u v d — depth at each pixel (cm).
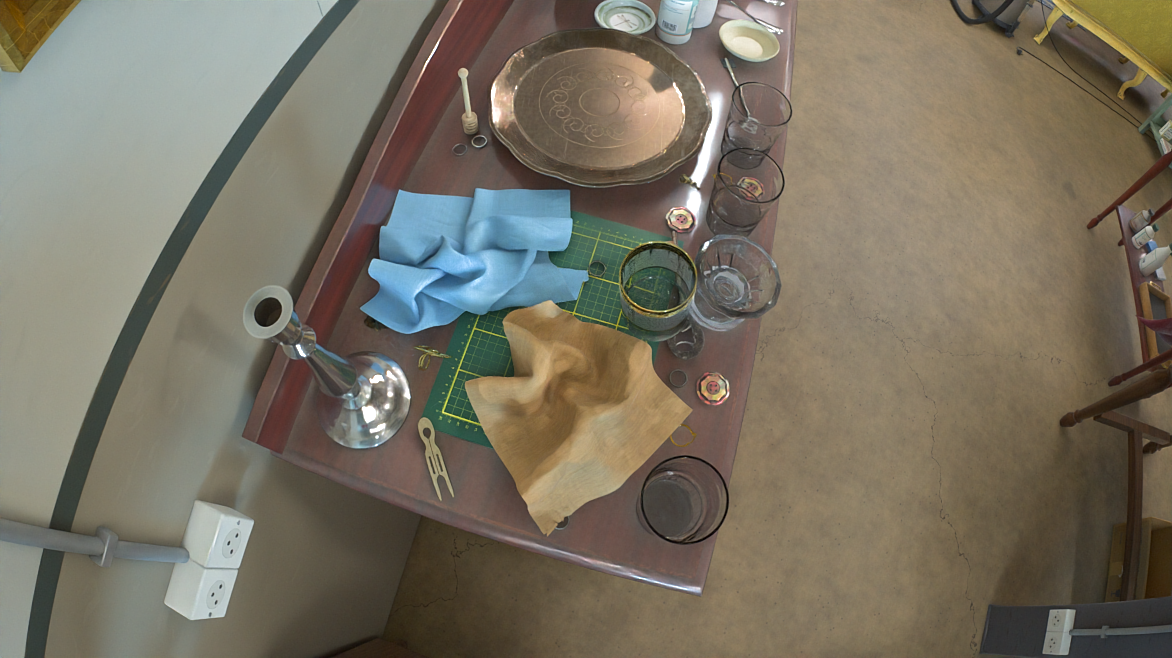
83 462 32.1
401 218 68.6
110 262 32.2
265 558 64.5
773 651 131.7
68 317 29.0
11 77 19.0
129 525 38.1
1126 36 209.3
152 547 40.1
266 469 61.7
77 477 31.5
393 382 59.4
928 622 134.5
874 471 151.8
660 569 54.9
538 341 57.3
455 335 63.0
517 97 75.2
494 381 56.7
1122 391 130.3
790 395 159.5
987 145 207.7
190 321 43.1
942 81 221.1
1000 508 148.1
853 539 144.0
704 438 60.5
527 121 73.5
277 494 65.4
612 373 58.9
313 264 62.3
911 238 184.0
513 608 133.8
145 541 40.5
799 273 175.1
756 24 84.5
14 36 16.4
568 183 72.0
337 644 96.8
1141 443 140.1
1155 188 216.5
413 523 135.3
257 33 40.0
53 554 28.7
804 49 218.6
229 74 38.7
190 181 38.6
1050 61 245.3
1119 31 209.9
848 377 162.6
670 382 62.3
